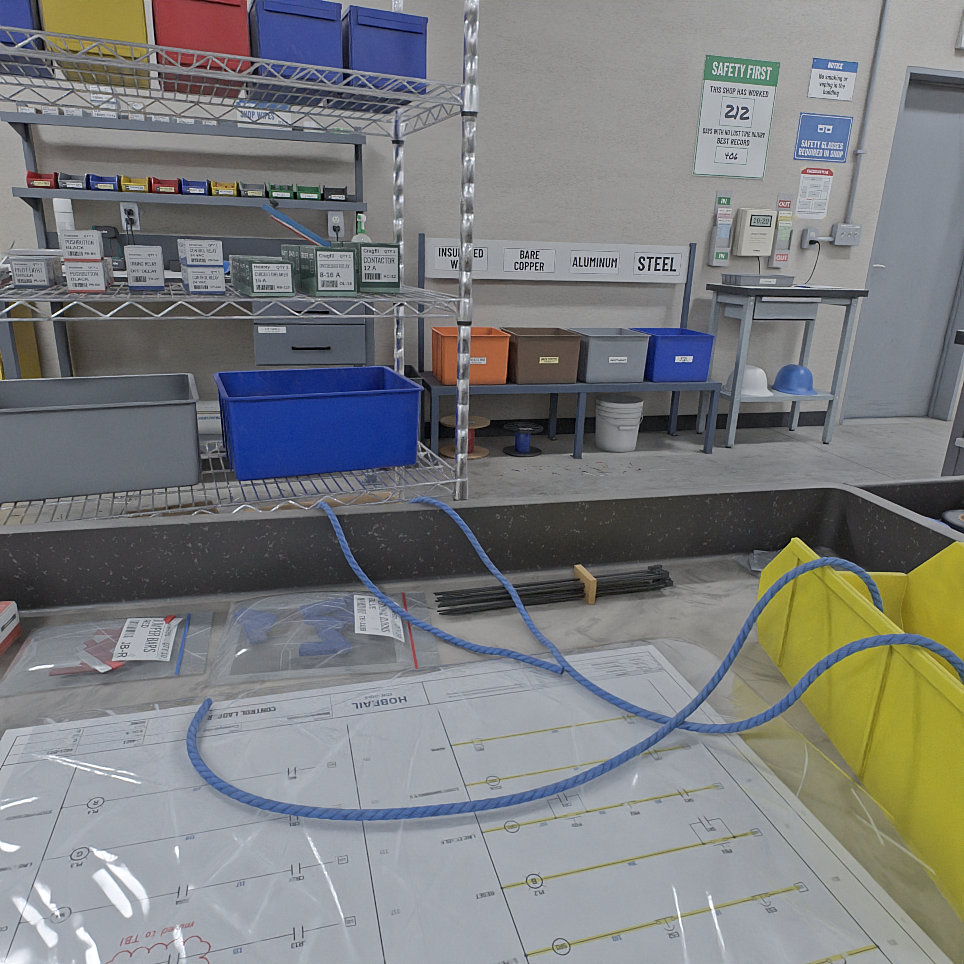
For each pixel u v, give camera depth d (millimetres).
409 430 1496
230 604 588
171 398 1550
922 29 4041
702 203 4051
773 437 4369
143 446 1298
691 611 601
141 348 3592
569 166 3813
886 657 385
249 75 1188
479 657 524
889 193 4484
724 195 4064
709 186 4030
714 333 4194
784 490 701
